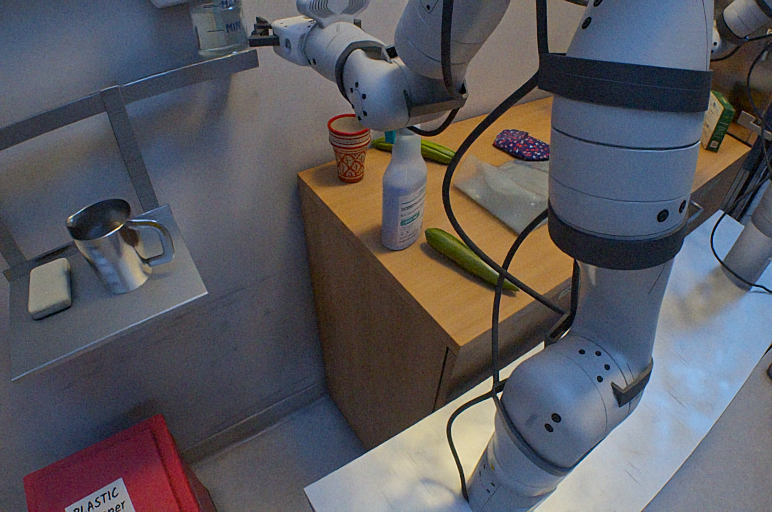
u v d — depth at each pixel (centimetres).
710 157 100.4
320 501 55.0
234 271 94.9
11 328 53.0
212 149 74.8
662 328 76.0
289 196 91.4
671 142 20.3
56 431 89.7
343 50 45.4
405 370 79.4
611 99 20.3
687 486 123.9
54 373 80.8
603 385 31.6
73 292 58.3
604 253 24.9
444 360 64.8
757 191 173.6
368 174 87.7
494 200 82.3
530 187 85.8
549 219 28.6
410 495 55.8
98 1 49.8
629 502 53.8
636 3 19.4
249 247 93.3
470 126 103.7
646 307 29.1
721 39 69.5
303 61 53.7
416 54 33.5
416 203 67.2
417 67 34.7
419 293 65.4
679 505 119.6
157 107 64.5
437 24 30.0
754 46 95.1
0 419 77.7
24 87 50.2
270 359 121.2
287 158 85.3
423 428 62.9
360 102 40.2
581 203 24.3
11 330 52.7
